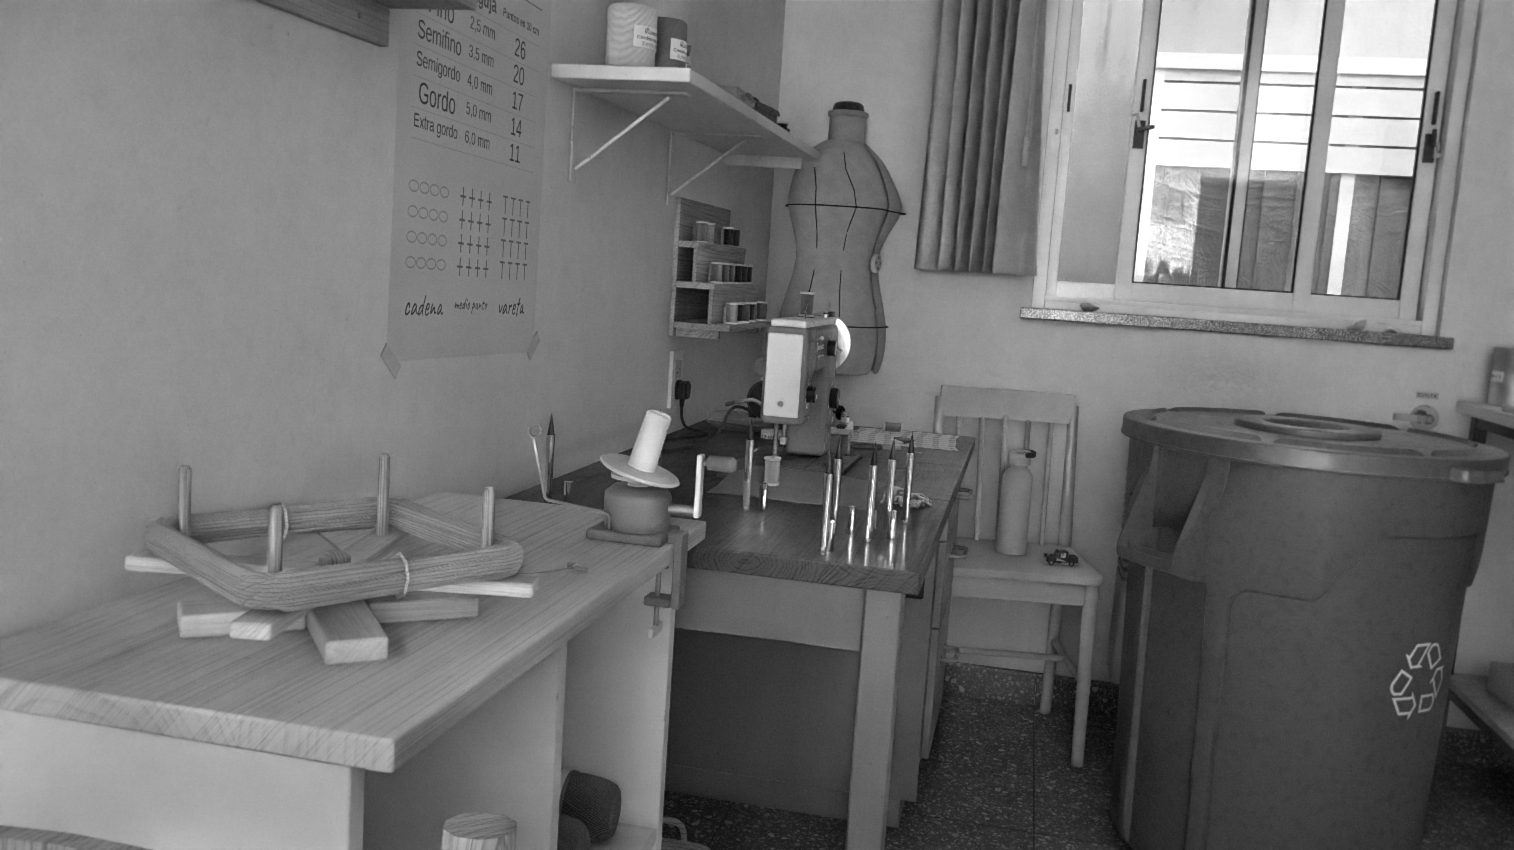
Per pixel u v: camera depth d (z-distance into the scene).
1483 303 2.948
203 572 0.859
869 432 2.700
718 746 2.550
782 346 1.990
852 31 3.205
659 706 1.458
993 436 3.233
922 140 3.195
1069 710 3.251
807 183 2.895
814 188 2.887
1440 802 2.806
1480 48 2.894
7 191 0.861
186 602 0.926
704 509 1.718
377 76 1.318
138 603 0.975
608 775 1.482
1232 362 3.085
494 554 0.933
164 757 0.780
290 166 1.181
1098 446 3.177
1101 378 3.158
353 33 1.244
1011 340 3.198
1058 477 3.207
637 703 1.464
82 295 0.938
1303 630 2.172
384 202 1.355
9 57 0.852
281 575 0.820
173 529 0.929
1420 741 2.238
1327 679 2.173
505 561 0.938
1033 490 3.225
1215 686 2.244
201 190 1.059
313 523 1.044
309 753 0.752
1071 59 3.205
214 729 0.765
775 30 3.149
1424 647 2.192
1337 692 2.174
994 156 2.976
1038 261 3.190
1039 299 3.199
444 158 1.479
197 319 1.069
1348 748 2.189
